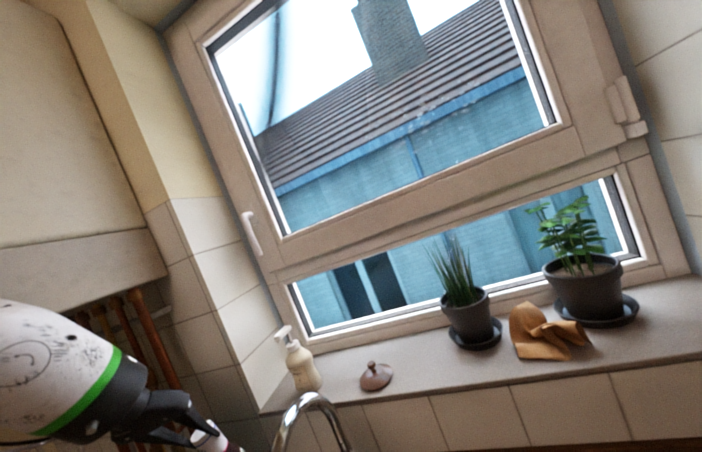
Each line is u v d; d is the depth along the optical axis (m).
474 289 0.549
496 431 0.467
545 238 0.485
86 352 0.306
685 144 0.430
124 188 0.616
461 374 0.485
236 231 0.772
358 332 0.746
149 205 0.631
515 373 0.440
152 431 0.410
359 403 0.530
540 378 0.420
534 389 0.437
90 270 0.506
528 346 0.463
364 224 0.663
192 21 0.717
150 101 0.655
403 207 0.628
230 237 0.741
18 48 0.524
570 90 0.499
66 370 0.284
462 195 0.585
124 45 0.643
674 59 0.400
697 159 0.421
